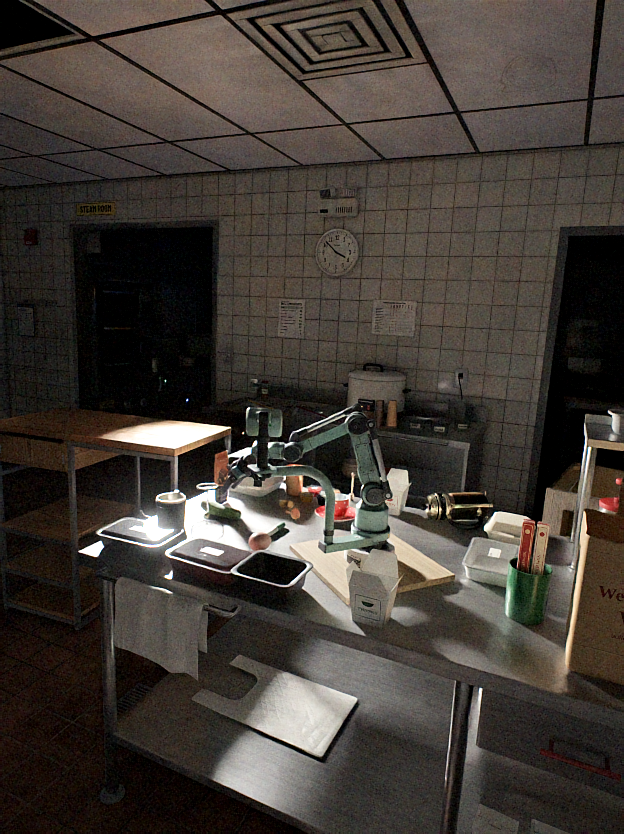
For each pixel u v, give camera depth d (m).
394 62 2.263
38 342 5.352
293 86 2.566
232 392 4.507
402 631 1.266
